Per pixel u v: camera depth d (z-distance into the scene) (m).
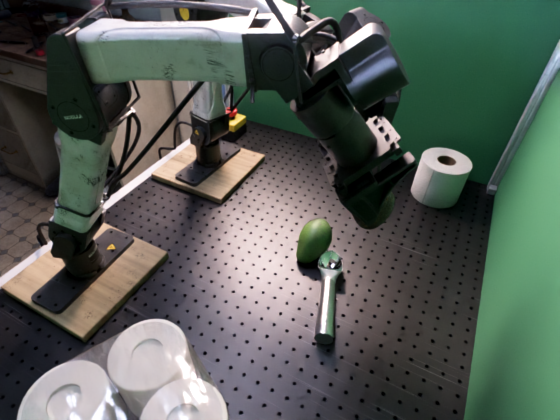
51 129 2.122
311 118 0.411
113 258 0.730
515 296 0.511
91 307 0.657
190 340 0.631
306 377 0.586
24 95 1.930
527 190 0.644
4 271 1.761
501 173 0.905
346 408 0.552
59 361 0.602
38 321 0.656
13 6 2.040
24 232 1.955
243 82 0.391
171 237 0.811
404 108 0.944
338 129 0.420
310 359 0.608
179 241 0.803
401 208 0.889
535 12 0.716
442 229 0.836
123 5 0.436
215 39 0.372
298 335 0.639
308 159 1.041
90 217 0.591
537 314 0.418
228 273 0.739
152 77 0.414
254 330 0.653
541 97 0.775
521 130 0.833
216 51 0.379
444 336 0.640
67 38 0.377
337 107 0.406
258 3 0.614
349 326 0.653
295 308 0.679
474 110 0.869
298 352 0.616
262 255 0.775
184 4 0.426
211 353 0.614
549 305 0.396
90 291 0.682
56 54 0.390
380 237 0.816
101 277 0.706
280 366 0.598
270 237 0.814
